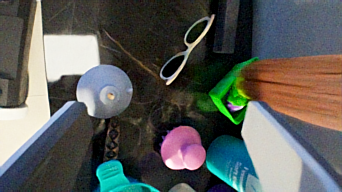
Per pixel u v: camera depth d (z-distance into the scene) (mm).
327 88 193
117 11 285
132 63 306
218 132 403
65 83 269
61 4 253
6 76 713
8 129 894
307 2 302
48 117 967
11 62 714
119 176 257
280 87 242
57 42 258
